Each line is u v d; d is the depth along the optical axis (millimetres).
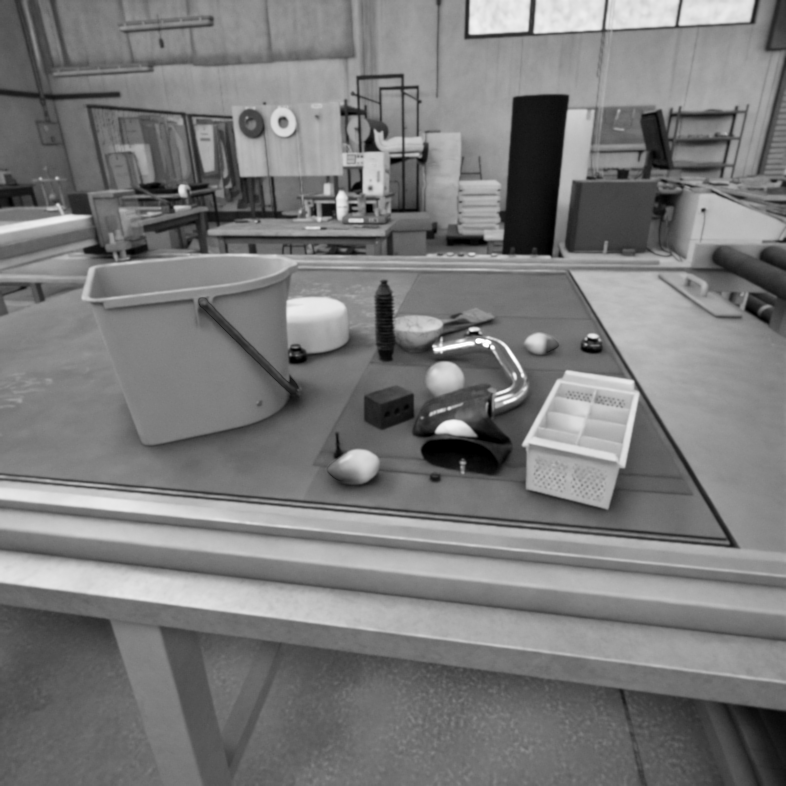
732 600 569
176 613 631
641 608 580
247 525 679
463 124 9425
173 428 922
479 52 8942
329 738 1341
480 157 9596
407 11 8877
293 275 2123
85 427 988
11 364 1292
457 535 648
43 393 1132
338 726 1368
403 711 1401
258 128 3779
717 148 8928
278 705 1423
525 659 566
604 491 766
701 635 571
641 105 8862
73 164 10932
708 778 1238
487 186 7519
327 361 1267
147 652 809
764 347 1291
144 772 1276
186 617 631
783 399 1034
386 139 9738
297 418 1004
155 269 1065
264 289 912
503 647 564
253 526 678
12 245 1842
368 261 2271
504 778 1248
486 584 603
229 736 1139
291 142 3806
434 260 2244
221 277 1115
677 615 576
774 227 3057
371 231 3406
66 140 10752
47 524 709
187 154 7644
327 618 602
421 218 6092
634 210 3224
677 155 9067
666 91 8724
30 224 1994
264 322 933
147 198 5946
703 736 1326
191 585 652
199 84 9893
